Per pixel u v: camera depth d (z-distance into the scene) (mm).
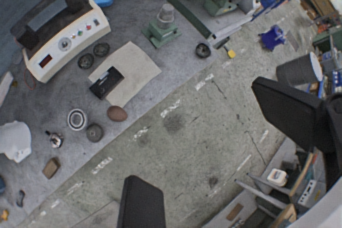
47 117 417
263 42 1732
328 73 1619
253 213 1369
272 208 1207
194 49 564
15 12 199
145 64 514
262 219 1175
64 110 437
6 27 206
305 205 673
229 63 1600
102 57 481
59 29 336
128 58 502
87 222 1101
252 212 1367
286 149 1548
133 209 58
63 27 340
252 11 739
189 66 552
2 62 298
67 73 446
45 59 347
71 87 449
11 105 363
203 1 676
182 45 553
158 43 520
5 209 257
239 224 1211
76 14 352
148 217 60
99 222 1137
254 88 59
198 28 717
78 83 456
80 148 443
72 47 396
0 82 338
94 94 468
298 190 796
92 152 452
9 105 358
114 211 1196
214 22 674
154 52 526
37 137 398
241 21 772
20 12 223
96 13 380
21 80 384
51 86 427
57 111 430
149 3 537
